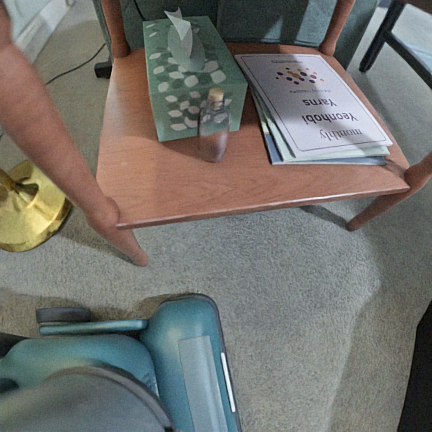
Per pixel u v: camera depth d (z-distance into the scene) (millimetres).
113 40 382
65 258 456
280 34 512
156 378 316
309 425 357
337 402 377
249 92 386
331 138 336
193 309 369
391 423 353
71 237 476
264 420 360
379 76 881
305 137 331
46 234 457
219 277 470
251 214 533
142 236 492
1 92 90
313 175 322
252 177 311
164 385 308
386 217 562
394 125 733
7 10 71
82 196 201
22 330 382
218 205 290
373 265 504
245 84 268
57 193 488
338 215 551
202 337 345
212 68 275
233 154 324
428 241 544
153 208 282
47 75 716
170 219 281
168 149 320
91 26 899
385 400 376
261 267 485
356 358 415
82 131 601
